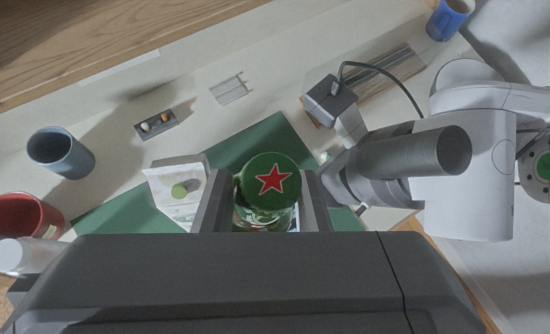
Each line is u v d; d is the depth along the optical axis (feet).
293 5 2.420
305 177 0.469
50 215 1.822
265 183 0.402
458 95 0.812
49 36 1.320
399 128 1.012
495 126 0.785
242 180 0.398
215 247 0.272
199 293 0.235
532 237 3.581
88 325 0.218
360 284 0.252
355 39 2.680
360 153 0.961
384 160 0.859
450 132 0.719
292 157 2.291
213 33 2.193
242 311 0.231
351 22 2.726
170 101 2.301
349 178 1.173
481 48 2.945
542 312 4.061
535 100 0.806
